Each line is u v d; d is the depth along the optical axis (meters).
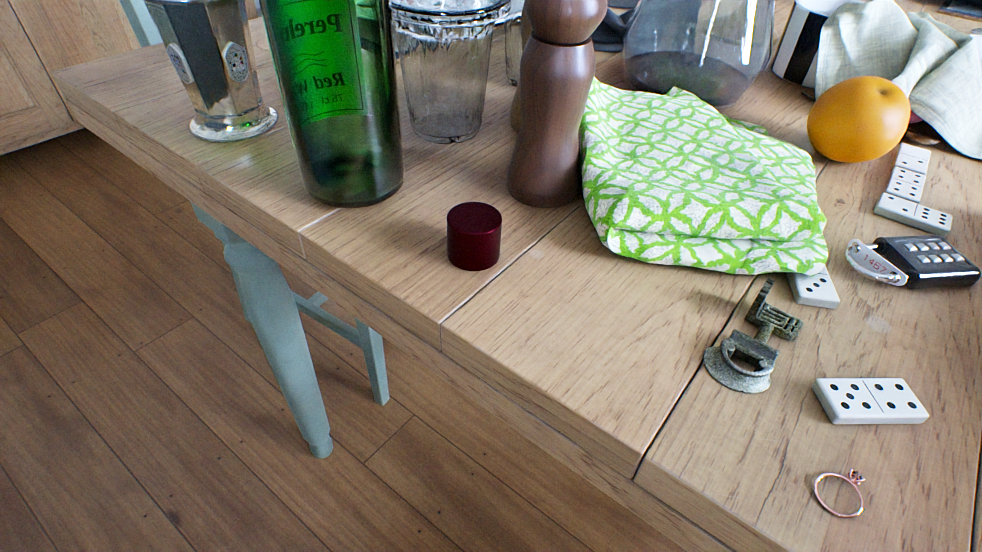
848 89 0.419
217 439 1.063
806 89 0.567
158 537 0.924
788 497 0.235
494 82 0.544
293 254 0.381
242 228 0.416
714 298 0.326
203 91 0.412
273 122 0.457
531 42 0.325
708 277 0.339
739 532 0.233
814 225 0.326
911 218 0.387
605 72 0.576
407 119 0.477
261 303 0.723
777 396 0.274
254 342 1.246
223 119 0.429
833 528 0.226
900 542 0.223
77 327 1.254
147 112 0.464
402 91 0.518
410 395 1.159
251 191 0.385
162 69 0.530
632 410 0.264
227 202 0.406
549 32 0.310
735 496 0.234
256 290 0.709
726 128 0.422
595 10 0.300
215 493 0.984
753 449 0.252
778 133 0.490
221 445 1.054
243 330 1.271
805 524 0.227
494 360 0.285
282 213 0.368
